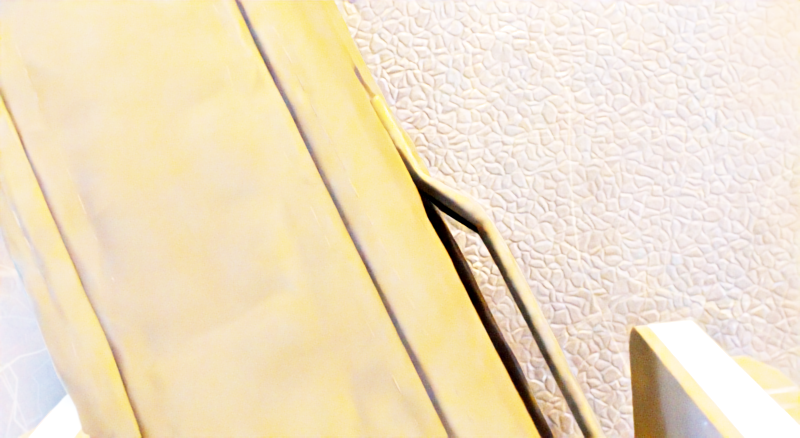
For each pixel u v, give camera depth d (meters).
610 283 0.162
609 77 0.163
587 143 0.163
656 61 0.162
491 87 0.165
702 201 0.161
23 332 0.170
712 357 0.100
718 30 0.162
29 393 0.170
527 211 0.163
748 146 0.161
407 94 0.166
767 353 0.159
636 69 0.163
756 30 0.161
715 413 0.086
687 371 0.097
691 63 0.162
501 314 0.163
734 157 0.161
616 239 0.162
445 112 0.165
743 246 0.160
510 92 0.164
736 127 0.161
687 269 0.161
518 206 0.164
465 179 0.165
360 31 0.167
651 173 0.162
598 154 0.163
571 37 0.164
